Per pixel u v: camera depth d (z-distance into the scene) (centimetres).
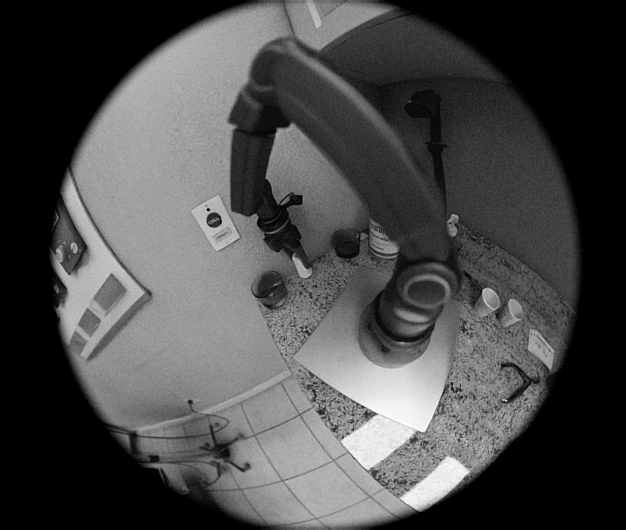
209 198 25.1
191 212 24.0
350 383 22.3
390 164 7.0
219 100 14.8
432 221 7.8
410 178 6.9
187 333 35.2
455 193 31.7
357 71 18.5
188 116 13.4
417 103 17.6
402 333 16.6
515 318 13.6
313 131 7.6
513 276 20.6
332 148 8.0
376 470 8.7
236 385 67.7
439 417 12.6
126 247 16.2
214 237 29.0
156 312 26.2
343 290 39.6
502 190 17.5
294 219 39.9
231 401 74.6
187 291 30.7
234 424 66.5
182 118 12.9
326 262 48.8
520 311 13.9
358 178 8.7
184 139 15.7
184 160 18.0
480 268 31.5
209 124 16.9
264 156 14.3
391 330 18.0
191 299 32.3
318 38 7.8
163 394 36.1
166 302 27.6
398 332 17.0
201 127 16.4
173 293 28.2
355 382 22.2
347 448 13.5
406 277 12.1
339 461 43.5
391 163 6.9
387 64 13.3
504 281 24.0
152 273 22.8
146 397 28.5
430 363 20.3
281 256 43.6
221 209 27.4
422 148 32.6
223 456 37.2
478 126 13.9
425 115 19.4
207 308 36.6
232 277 37.4
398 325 16.2
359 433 15.3
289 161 30.7
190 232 25.7
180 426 52.7
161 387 34.2
